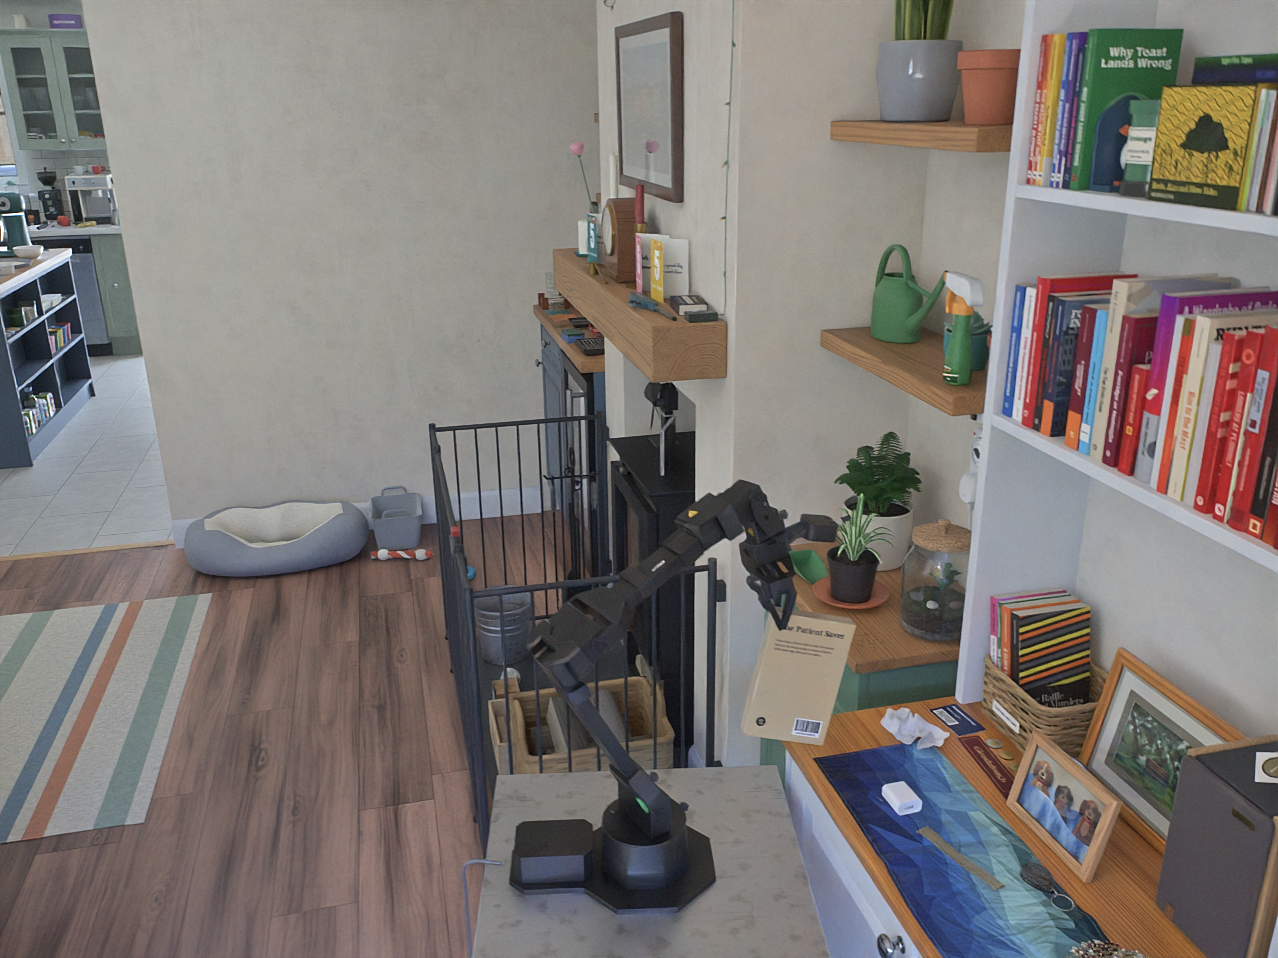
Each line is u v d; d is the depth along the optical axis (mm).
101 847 2631
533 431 4599
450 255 4273
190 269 4057
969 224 2020
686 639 2871
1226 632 1477
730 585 2362
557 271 3222
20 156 7735
